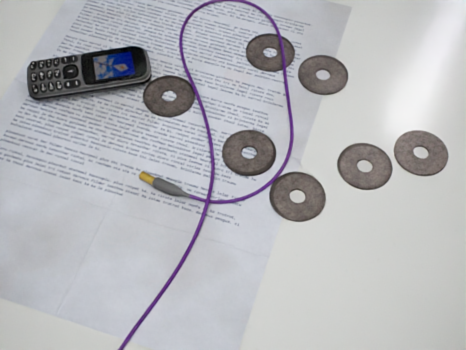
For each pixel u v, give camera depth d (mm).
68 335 551
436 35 731
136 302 566
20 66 699
